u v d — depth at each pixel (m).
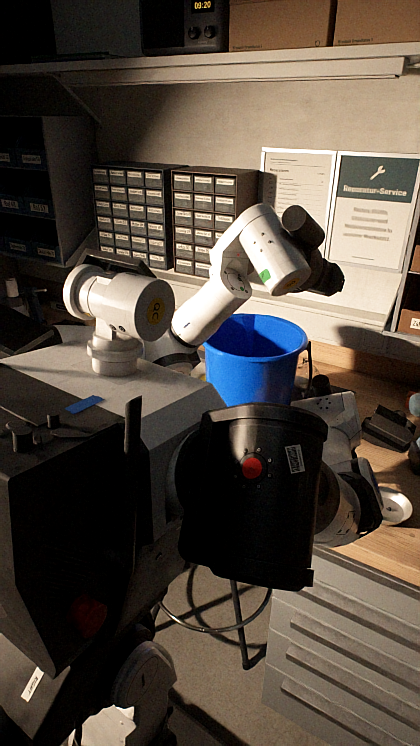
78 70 1.405
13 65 1.496
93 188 1.679
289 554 0.384
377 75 1.047
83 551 0.443
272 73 1.147
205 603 1.841
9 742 0.532
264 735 1.454
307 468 0.412
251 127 1.456
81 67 1.376
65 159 1.653
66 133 1.629
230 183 1.408
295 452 0.409
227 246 0.696
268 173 1.484
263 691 1.425
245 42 1.167
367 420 1.251
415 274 1.254
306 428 0.420
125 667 0.631
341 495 0.504
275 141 1.437
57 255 1.773
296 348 1.234
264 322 1.304
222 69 1.202
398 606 1.011
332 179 1.391
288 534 0.388
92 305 0.512
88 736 0.820
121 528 0.472
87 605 0.447
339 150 1.350
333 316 1.504
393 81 1.225
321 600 1.077
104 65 1.337
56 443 0.395
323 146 1.375
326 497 0.452
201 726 1.311
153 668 0.673
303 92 1.342
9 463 0.363
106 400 0.474
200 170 1.477
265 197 1.521
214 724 1.480
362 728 1.221
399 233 1.364
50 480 0.381
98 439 0.415
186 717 1.324
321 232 0.690
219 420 0.457
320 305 1.549
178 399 0.491
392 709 1.113
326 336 1.544
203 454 0.461
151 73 1.302
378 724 1.212
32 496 0.369
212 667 1.630
